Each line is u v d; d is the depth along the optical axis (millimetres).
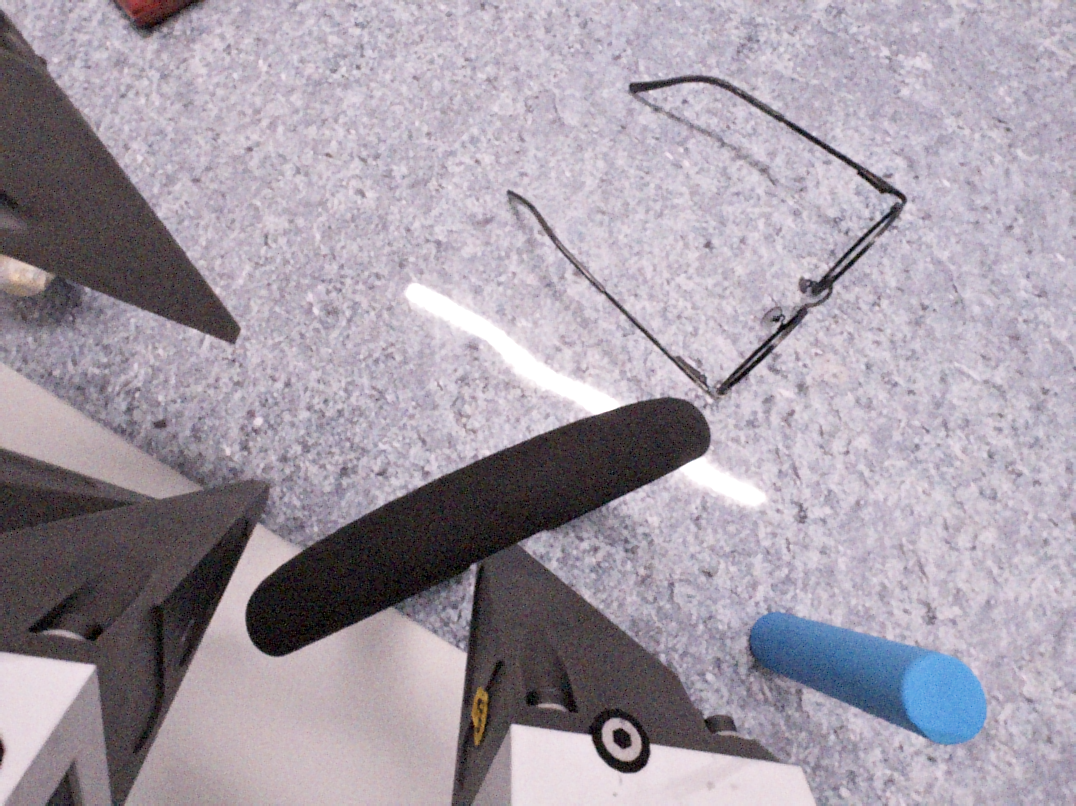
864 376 275
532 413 267
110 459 259
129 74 306
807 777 233
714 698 239
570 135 304
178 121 300
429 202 292
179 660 100
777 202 297
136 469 258
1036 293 288
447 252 286
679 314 280
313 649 241
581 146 302
